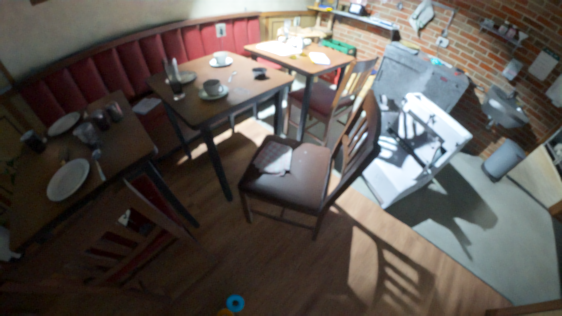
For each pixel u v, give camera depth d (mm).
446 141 1057
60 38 632
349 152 791
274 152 960
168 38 1178
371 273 1032
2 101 482
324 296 933
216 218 1171
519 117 1196
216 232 1110
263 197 823
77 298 654
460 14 1305
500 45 1198
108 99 729
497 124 1572
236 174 1417
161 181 688
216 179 1367
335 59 1270
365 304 909
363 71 1048
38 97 646
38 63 592
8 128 569
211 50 1527
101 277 382
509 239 1205
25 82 538
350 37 2300
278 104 1057
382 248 1144
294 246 1114
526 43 1005
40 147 451
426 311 870
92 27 756
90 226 279
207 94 758
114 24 858
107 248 351
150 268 604
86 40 771
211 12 1361
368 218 1285
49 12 501
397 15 1743
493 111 1405
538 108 1189
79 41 738
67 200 378
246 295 897
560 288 828
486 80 1482
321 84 1573
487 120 1684
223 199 1268
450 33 1487
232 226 1151
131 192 350
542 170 2096
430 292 948
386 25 1711
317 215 858
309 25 2416
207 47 1482
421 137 986
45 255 201
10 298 460
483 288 937
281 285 955
